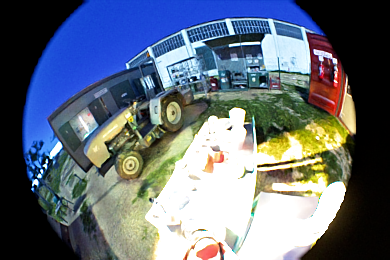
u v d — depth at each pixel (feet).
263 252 0.424
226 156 2.067
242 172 1.564
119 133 5.695
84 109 7.521
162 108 6.882
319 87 3.068
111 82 10.078
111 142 4.994
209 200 1.420
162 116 6.952
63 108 4.789
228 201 1.300
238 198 1.277
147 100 9.210
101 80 8.703
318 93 3.448
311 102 4.703
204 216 1.214
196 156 2.159
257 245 0.586
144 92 15.062
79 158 6.891
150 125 7.320
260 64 10.422
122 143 5.755
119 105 11.814
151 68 15.736
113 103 10.963
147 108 7.424
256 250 0.517
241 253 0.583
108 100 10.234
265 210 1.017
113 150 5.264
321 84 2.691
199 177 1.862
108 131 4.698
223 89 14.189
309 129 3.734
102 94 9.290
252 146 2.015
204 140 2.697
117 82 10.884
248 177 1.505
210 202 1.385
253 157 1.732
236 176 1.554
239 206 1.163
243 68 11.940
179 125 8.713
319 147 2.407
